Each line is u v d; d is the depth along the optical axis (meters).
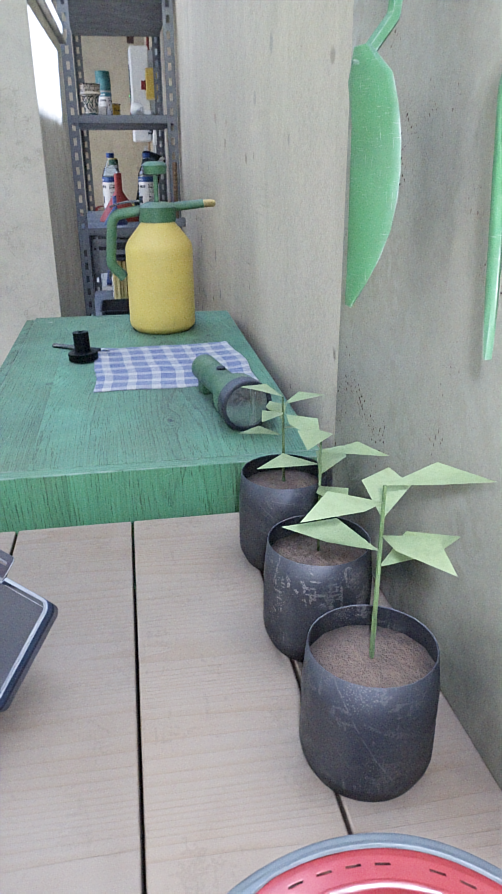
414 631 0.429
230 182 1.512
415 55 0.455
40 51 1.687
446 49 0.412
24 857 0.375
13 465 0.772
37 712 0.472
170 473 0.770
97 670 0.510
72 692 0.489
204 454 0.797
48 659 0.521
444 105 0.419
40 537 0.687
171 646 0.534
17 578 0.621
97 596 0.595
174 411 0.929
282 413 0.585
